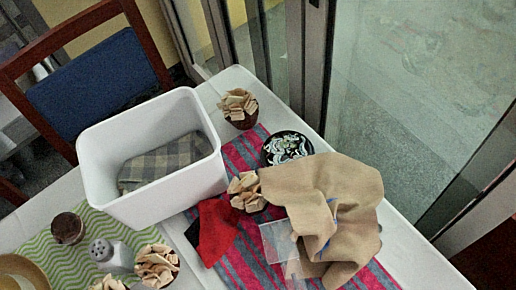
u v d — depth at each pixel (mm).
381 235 617
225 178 652
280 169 603
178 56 1776
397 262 590
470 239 652
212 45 1279
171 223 673
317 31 691
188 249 644
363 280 578
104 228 680
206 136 721
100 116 1034
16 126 1418
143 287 615
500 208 532
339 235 564
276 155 652
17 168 1610
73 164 1077
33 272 641
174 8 1443
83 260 650
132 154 707
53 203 720
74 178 743
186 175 569
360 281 578
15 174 1563
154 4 1484
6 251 674
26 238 686
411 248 596
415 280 570
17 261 650
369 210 543
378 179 595
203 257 621
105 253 554
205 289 604
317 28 685
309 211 533
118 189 696
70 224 640
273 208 662
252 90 810
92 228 682
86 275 635
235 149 735
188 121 706
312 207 545
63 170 1666
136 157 709
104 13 867
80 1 1265
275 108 777
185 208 668
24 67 819
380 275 579
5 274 602
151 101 625
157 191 569
